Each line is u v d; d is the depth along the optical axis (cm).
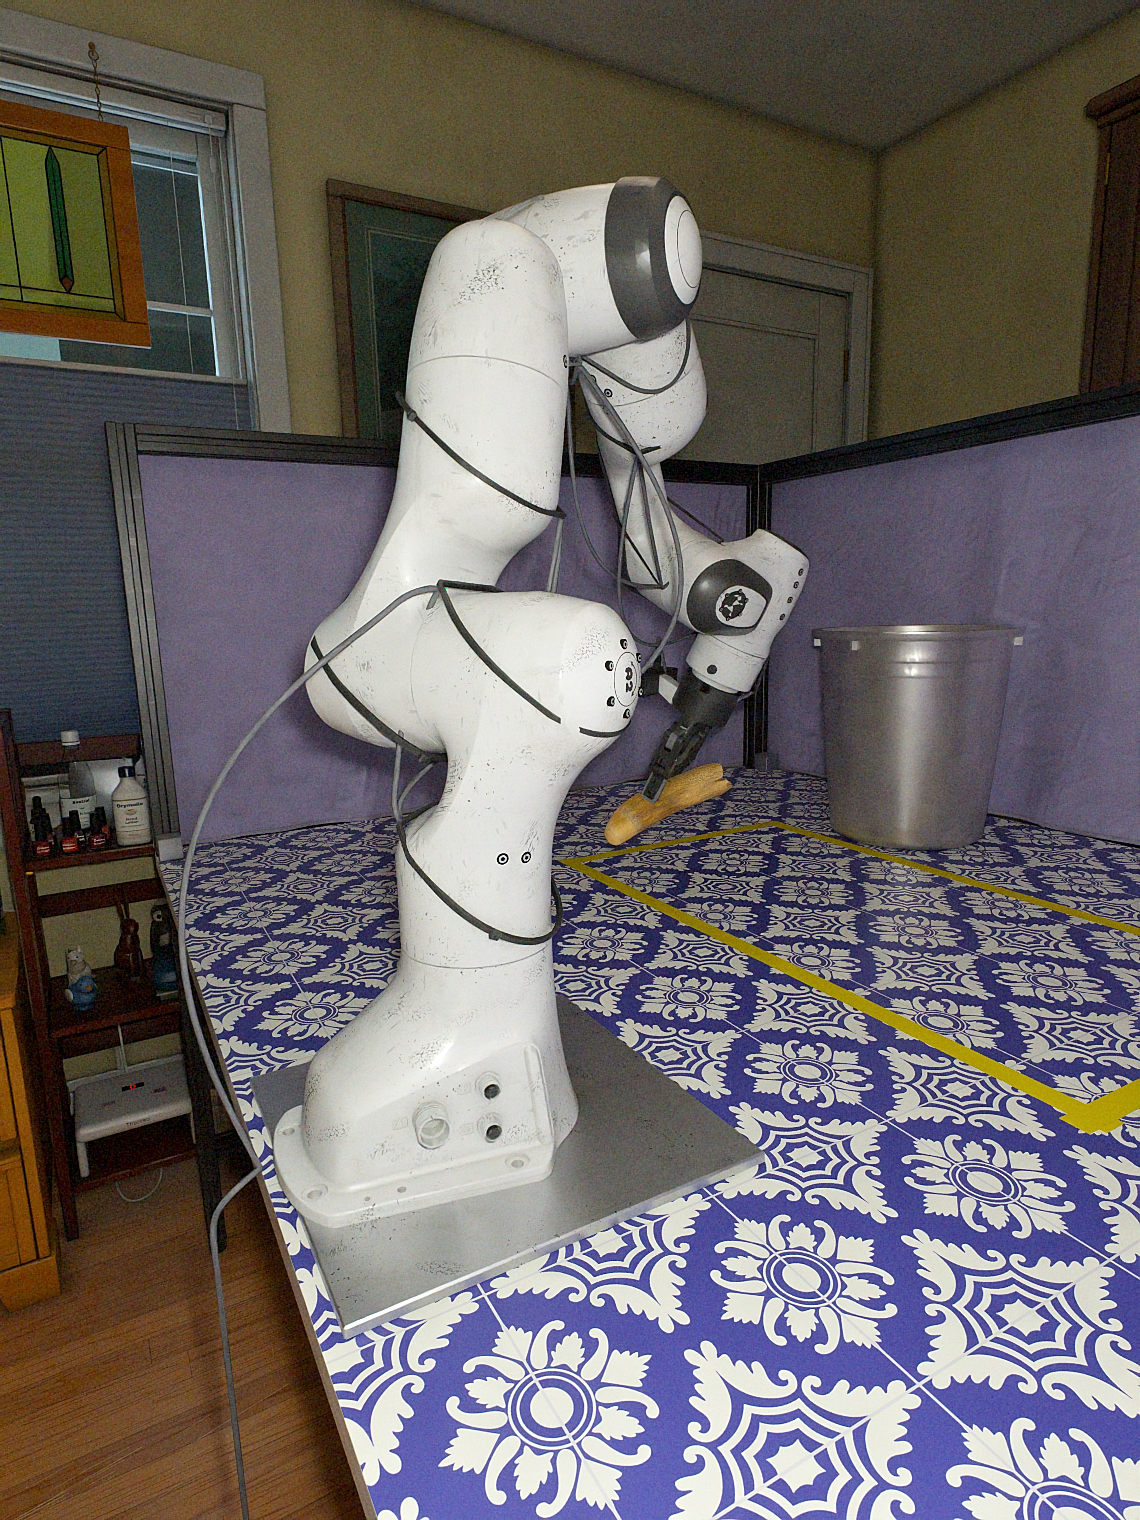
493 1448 41.0
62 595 178.1
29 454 171.7
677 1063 74.6
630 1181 58.2
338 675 59.2
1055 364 225.0
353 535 154.1
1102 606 133.8
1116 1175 58.9
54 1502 114.0
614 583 181.6
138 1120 166.0
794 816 157.2
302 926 109.1
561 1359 45.8
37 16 159.2
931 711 127.4
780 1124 65.6
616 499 96.2
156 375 180.1
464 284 55.1
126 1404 127.8
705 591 93.5
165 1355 136.1
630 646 54.2
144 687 137.5
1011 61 218.9
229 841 150.2
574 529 175.4
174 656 143.3
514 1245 52.7
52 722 180.5
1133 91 146.6
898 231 260.2
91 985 161.2
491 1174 57.9
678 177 231.0
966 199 240.7
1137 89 146.1
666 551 97.7
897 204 259.5
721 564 93.4
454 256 55.8
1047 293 224.6
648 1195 56.8
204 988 91.9
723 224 240.0
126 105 170.4
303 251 188.8
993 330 238.3
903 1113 66.6
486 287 54.9
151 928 181.3
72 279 166.6
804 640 189.7
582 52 210.8
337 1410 44.3
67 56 162.2
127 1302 146.8
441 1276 50.4
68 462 175.4
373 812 163.3
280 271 187.2
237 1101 71.2
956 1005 83.8
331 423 197.1
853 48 212.0
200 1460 119.1
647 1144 62.1
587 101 215.4
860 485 172.2
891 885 118.7
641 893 118.0
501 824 56.4
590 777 186.6
